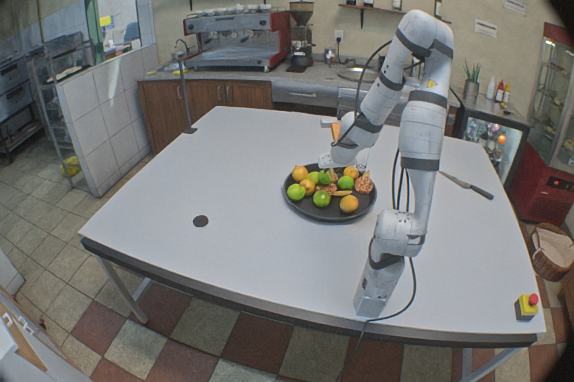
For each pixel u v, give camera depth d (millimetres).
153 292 1627
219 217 1059
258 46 2122
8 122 3505
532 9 1340
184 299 1597
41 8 2664
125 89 2432
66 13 2647
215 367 1262
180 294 1625
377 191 1151
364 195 1128
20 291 1495
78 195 2427
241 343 1378
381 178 1221
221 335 1415
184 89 1474
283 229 1003
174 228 1016
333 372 1223
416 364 1190
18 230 2012
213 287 821
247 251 928
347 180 1114
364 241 942
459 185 1163
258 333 1427
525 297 611
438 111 485
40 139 3645
